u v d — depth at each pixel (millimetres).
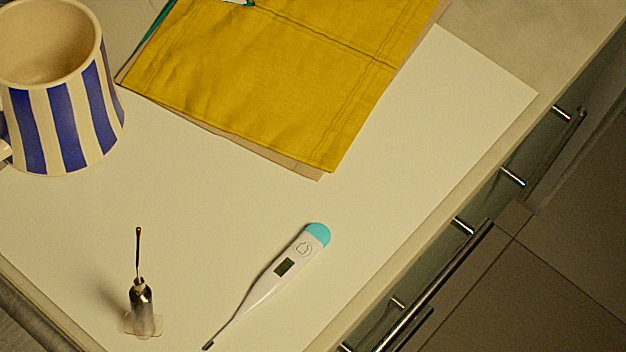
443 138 639
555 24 695
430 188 619
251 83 651
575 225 1636
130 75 654
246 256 593
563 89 677
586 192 1670
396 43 671
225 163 627
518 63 675
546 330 1537
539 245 1615
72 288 581
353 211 610
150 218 606
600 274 1589
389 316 1045
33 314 570
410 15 685
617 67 1252
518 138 643
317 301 579
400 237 601
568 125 792
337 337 569
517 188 1423
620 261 1602
